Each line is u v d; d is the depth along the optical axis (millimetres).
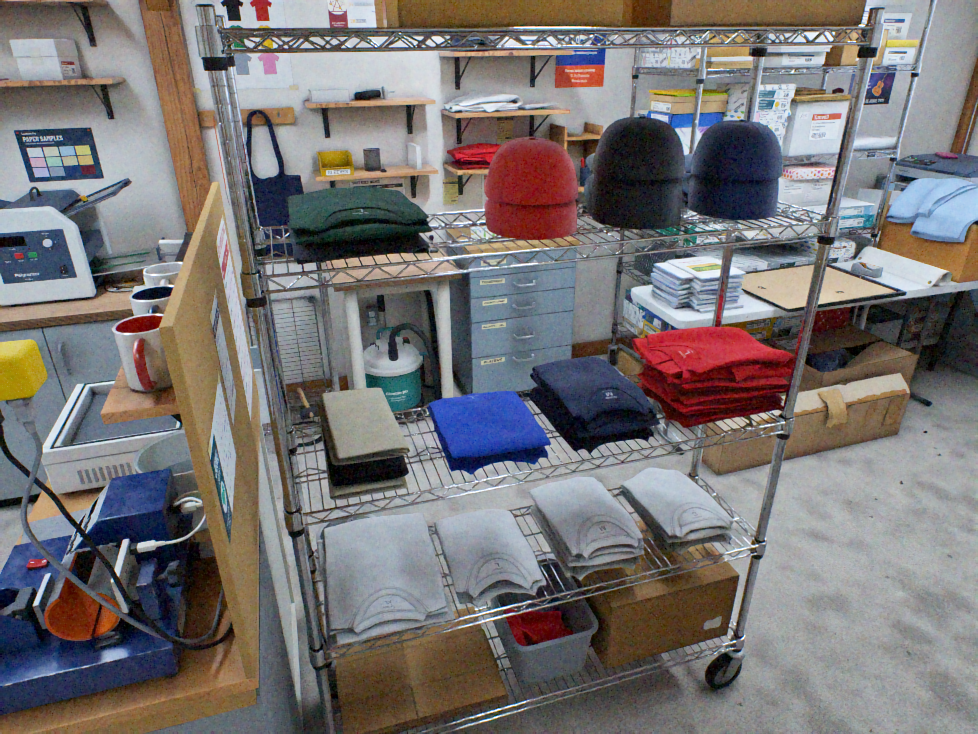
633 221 1324
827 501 2823
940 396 3651
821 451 3165
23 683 951
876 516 2729
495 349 3448
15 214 2492
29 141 2855
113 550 1056
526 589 1609
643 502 1833
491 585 1607
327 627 1517
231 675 1040
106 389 1698
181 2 2807
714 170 1384
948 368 3964
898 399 3180
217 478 932
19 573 1146
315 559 1753
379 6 1186
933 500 2820
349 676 1789
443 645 1878
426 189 3450
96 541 1107
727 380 1574
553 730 1890
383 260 3229
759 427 1575
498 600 2001
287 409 1547
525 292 3371
